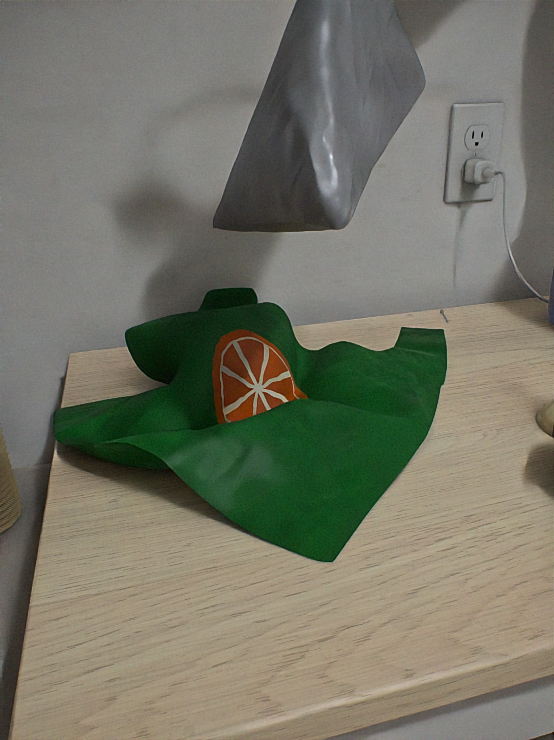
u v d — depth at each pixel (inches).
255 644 12.32
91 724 10.83
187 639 12.48
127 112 24.84
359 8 12.65
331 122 11.79
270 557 14.64
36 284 26.68
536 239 32.46
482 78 28.11
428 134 28.53
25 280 26.49
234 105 25.79
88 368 25.35
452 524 15.57
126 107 24.75
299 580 13.91
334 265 30.02
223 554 14.78
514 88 28.71
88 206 25.92
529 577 13.80
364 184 12.75
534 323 28.76
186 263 28.04
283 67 12.33
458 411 21.05
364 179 12.64
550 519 15.64
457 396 22.09
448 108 28.27
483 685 12.02
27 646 12.43
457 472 17.68
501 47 27.75
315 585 13.76
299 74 12.03
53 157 24.81
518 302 31.66
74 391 23.37
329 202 11.51
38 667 11.96
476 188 30.08
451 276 32.03
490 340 26.96
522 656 11.98
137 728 10.74
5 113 23.73
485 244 31.77
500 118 28.91
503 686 12.21
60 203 25.59
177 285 28.36
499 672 11.98
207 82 25.16
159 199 26.57
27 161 24.62
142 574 14.23
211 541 15.22
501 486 17.00
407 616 12.87
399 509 16.19
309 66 11.96
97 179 25.58
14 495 23.42
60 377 28.70
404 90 14.30
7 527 23.03
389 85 13.68
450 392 22.40
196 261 28.13
